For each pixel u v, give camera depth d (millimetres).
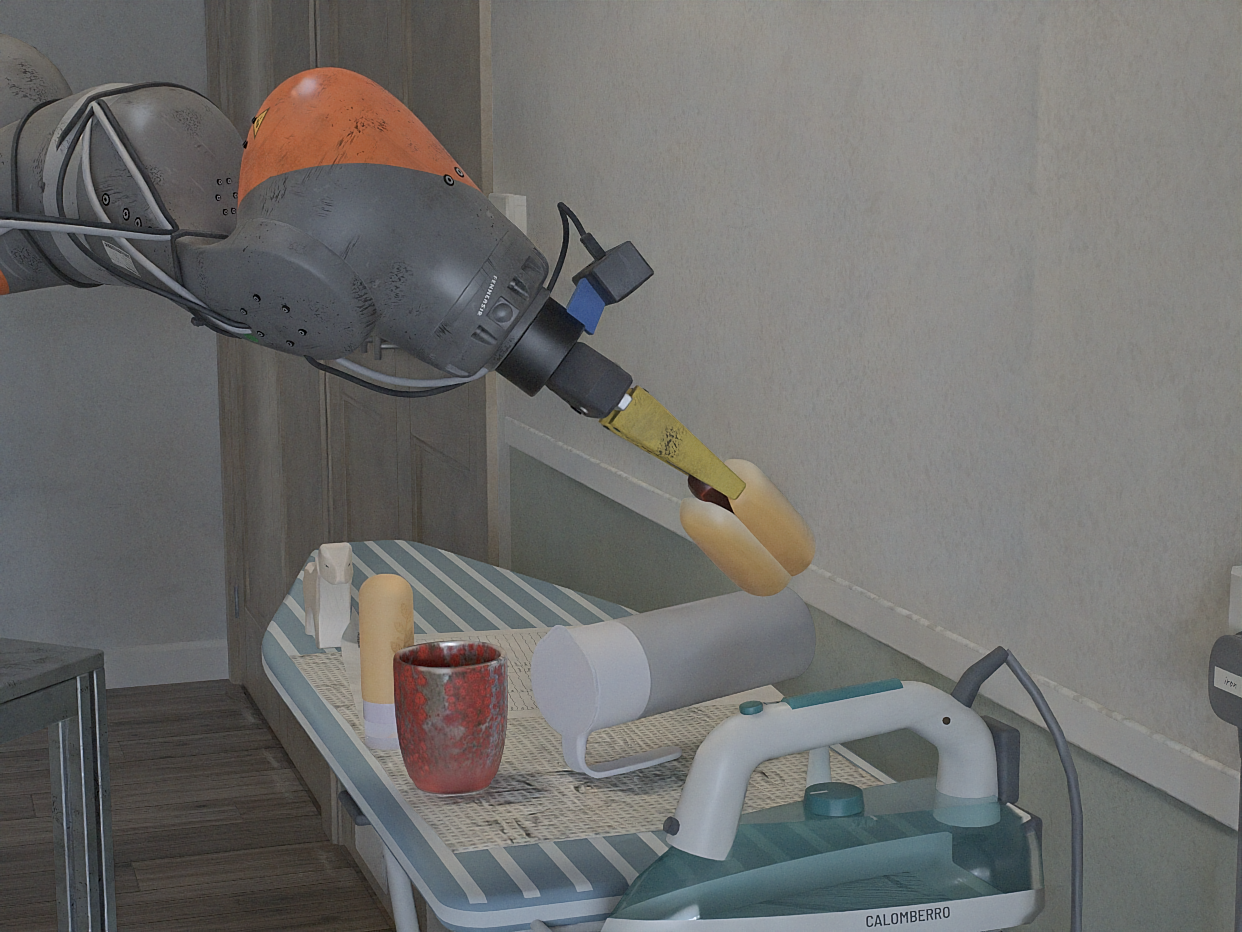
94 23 4993
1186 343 1309
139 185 1364
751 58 1938
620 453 2355
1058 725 1352
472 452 2987
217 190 1430
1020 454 1512
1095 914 1449
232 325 1339
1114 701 1411
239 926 3690
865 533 1764
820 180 1810
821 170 1806
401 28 3251
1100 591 1420
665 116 2159
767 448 1954
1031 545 1504
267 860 4015
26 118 1468
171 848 4083
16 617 5137
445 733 1535
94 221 1320
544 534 2653
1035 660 1508
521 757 1651
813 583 1853
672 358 2180
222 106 5009
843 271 1776
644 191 2232
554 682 1585
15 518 5103
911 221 1653
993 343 1540
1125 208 1365
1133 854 1399
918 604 1678
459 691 1531
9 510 5096
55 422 5099
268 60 4402
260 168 1324
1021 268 1496
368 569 2334
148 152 1403
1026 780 1529
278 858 4025
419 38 3193
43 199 1443
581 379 1347
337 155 1309
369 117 1329
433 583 2263
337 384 3880
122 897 3830
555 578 2618
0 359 5039
